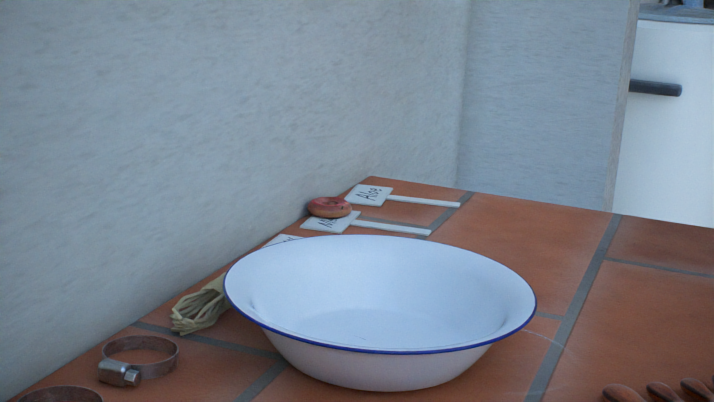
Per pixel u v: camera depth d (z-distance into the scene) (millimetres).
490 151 1276
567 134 1233
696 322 637
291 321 589
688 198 1562
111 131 541
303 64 774
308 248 621
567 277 707
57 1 481
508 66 1240
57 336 523
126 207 567
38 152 485
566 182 1248
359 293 625
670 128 1530
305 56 775
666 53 1503
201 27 616
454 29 1183
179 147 613
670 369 565
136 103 560
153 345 552
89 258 540
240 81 677
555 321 626
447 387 527
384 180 945
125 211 566
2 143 459
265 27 701
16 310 487
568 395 526
